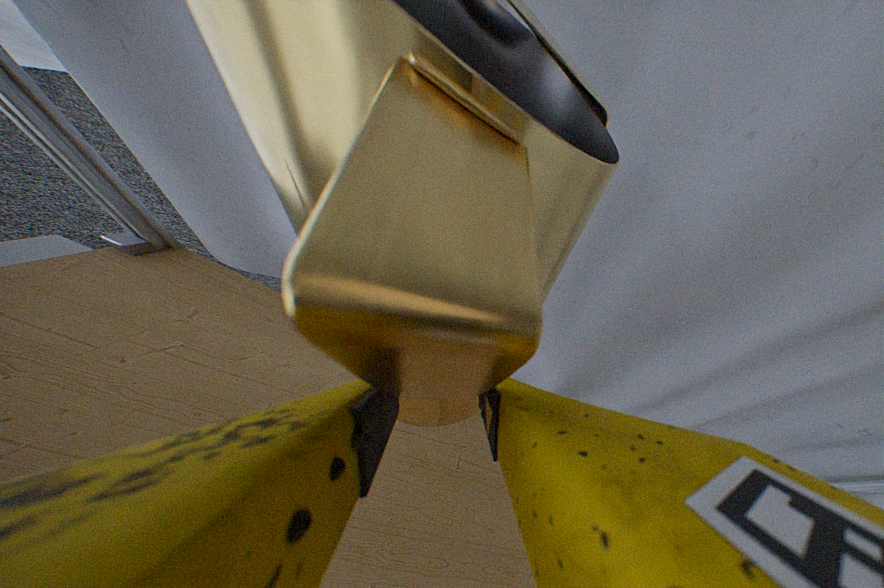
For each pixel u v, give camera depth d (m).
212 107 0.197
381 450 0.053
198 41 0.167
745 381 0.335
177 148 0.212
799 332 0.244
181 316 0.265
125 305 0.245
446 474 0.341
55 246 0.239
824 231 0.189
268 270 0.324
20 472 0.179
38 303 0.217
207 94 0.190
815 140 0.141
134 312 0.247
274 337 0.303
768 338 0.258
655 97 0.150
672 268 0.214
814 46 0.122
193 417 0.237
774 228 0.183
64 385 0.205
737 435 0.454
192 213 0.256
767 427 0.415
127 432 0.212
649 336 0.300
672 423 0.441
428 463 0.335
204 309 0.278
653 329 0.286
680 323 0.283
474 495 0.349
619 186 0.188
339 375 0.323
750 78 0.135
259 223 0.275
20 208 0.664
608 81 0.148
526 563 0.346
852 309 0.216
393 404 0.064
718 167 0.163
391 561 0.269
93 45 0.164
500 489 0.375
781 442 0.430
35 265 0.226
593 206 0.083
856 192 0.164
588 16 0.128
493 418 0.058
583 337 0.306
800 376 0.296
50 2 0.150
